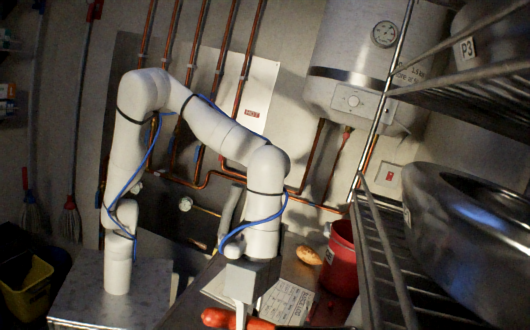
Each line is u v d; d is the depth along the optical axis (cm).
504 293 16.0
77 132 146.7
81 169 151.3
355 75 73.9
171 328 63.1
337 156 116.1
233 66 119.4
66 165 153.7
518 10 10.6
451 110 38.2
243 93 120.9
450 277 20.7
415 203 24.9
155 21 123.3
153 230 147.2
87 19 124.6
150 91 54.6
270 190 50.2
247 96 120.8
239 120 123.8
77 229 153.6
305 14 108.8
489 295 17.2
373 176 116.3
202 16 112.9
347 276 87.9
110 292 84.8
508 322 16.3
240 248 49.3
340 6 75.3
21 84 124.1
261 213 51.0
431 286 30.5
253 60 117.0
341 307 85.9
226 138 52.4
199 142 121.3
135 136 60.3
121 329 73.4
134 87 53.4
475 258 17.8
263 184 50.0
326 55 79.3
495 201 37.8
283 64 115.0
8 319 119.8
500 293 16.3
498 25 17.7
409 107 76.8
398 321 23.5
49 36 130.7
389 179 110.2
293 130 119.9
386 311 24.7
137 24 125.5
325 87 79.4
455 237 19.4
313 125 117.6
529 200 31.8
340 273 88.8
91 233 160.0
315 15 108.0
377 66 71.8
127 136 60.2
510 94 18.6
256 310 57.6
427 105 43.7
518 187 43.4
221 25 117.1
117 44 129.6
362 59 72.6
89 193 153.5
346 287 89.2
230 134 52.4
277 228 52.5
